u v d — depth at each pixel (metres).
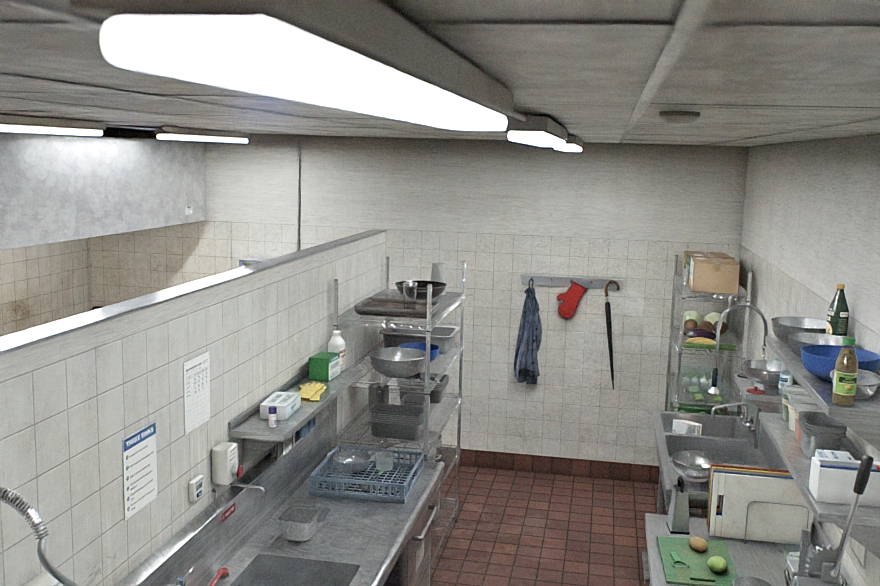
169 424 3.205
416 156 7.142
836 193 4.017
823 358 3.138
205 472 3.525
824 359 3.138
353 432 5.262
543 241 7.056
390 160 7.186
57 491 2.555
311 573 3.741
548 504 6.674
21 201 5.010
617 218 6.926
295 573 3.755
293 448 4.404
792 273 4.861
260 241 7.486
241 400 3.843
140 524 3.037
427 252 7.239
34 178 5.112
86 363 2.665
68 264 7.521
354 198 7.285
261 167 7.391
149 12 0.527
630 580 5.505
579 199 6.958
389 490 4.352
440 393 5.908
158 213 6.548
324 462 4.628
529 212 7.043
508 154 7.008
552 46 1.029
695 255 6.455
